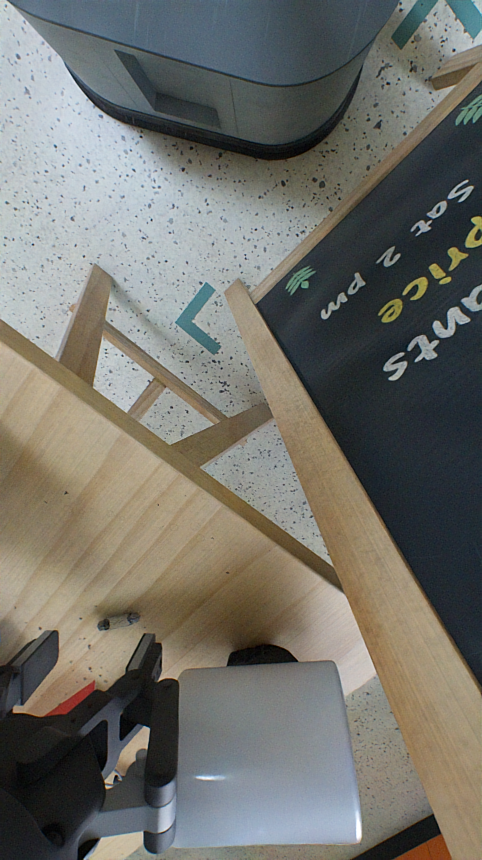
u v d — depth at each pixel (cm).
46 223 73.9
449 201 41.0
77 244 75.1
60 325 80.7
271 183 70.8
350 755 20.7
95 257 75.9
